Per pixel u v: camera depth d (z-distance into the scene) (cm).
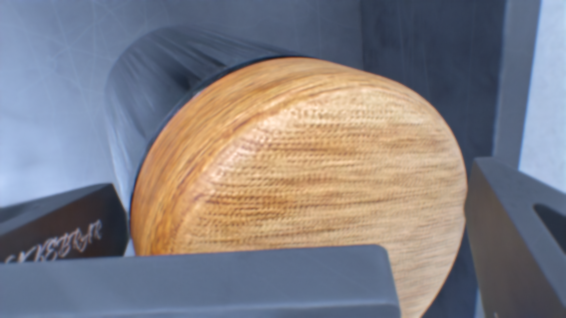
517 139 18.7
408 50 21.5
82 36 19.0
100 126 20.6
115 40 19.6
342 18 24.1
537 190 8.4
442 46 19.3
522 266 7.5
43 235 7.4
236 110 7.8
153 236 7.8
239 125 7.6
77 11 18.5
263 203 7.8
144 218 8.5
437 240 10.3
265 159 7.5
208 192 7.4
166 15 20.1
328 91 7.9
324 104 7.8
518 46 16.7
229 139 7.5
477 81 18.1
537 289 7.0
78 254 8.5
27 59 18.4
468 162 19.9
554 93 17.9
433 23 19.4
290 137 7.6
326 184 8.2
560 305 6.4
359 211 8.8
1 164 19.4
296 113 7.6
